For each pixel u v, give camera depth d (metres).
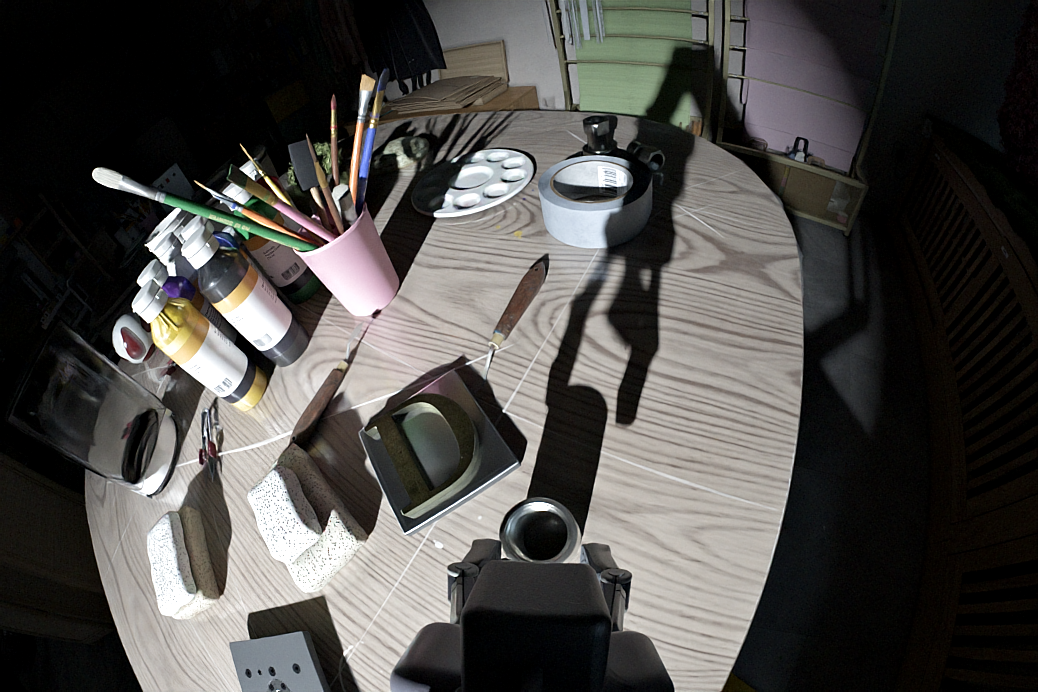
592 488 0.212
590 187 0.393
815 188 1.221
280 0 1.678
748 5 0.908
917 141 0.917
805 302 1.108
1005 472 0.300
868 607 0.460
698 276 0.303
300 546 0.172
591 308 0.301
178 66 2.840
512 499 0.215
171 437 0.261
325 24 1.704
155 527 0.170
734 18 0.986
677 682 0.122
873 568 0.524
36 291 1.019
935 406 0.685
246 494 0.232
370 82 0.248
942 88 0.661
